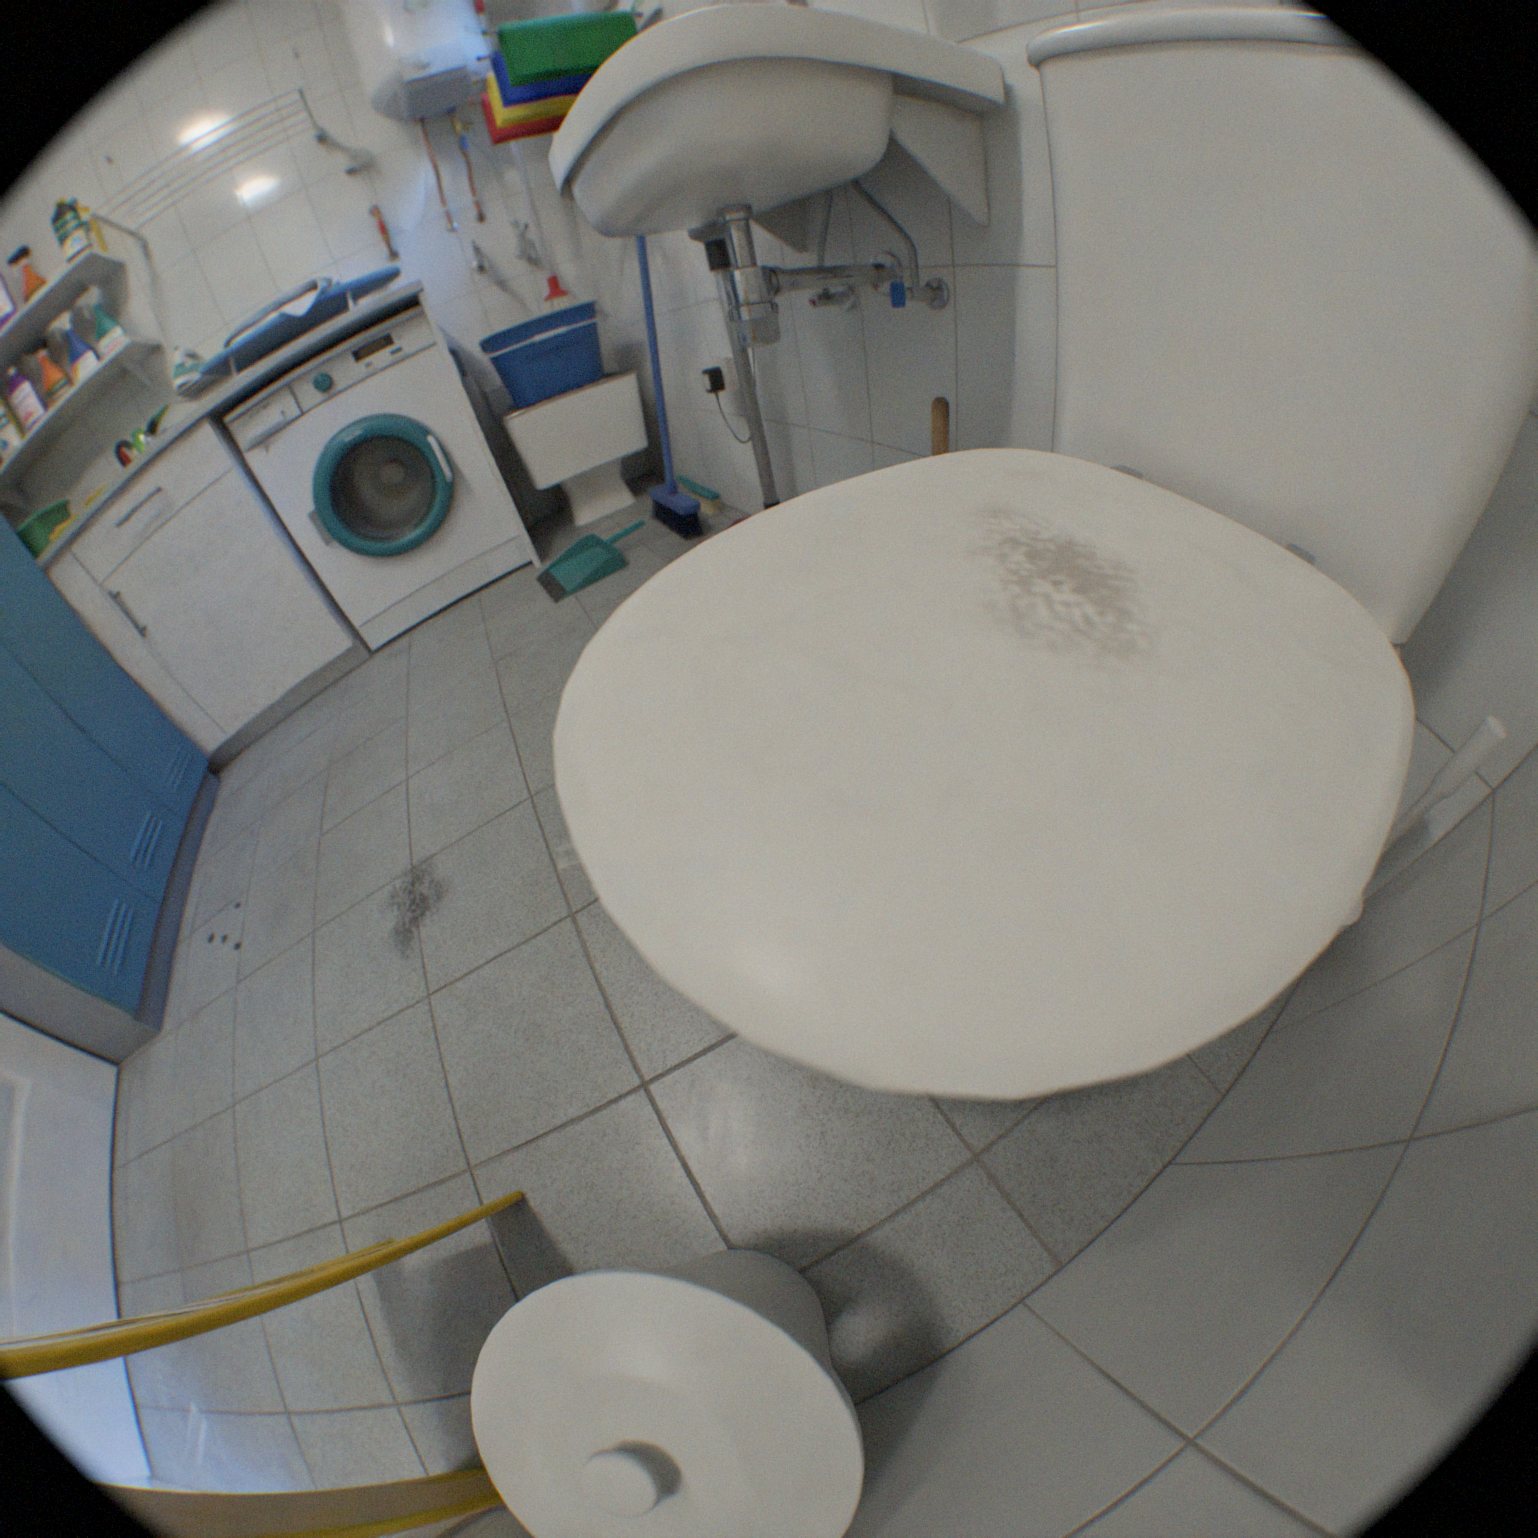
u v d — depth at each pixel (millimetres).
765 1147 442
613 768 172
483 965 623
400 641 1334
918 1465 151
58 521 527
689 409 1276
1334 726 124
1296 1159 186
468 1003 587
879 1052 107
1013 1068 98
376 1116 495
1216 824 115
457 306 1086
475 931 656
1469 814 213
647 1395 146
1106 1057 95
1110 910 110
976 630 181
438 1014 582
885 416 718
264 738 1209
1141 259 183
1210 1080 374
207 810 1035
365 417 905
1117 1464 79
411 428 969
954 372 553
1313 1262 105
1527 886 105
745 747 164
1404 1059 151
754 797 151
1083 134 136
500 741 907
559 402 1196
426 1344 310
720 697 181
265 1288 161
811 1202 401
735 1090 484
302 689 1248
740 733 168
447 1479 173
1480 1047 92
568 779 179
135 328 485
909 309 534
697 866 142
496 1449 123
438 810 824
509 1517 164
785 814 146
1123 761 134
